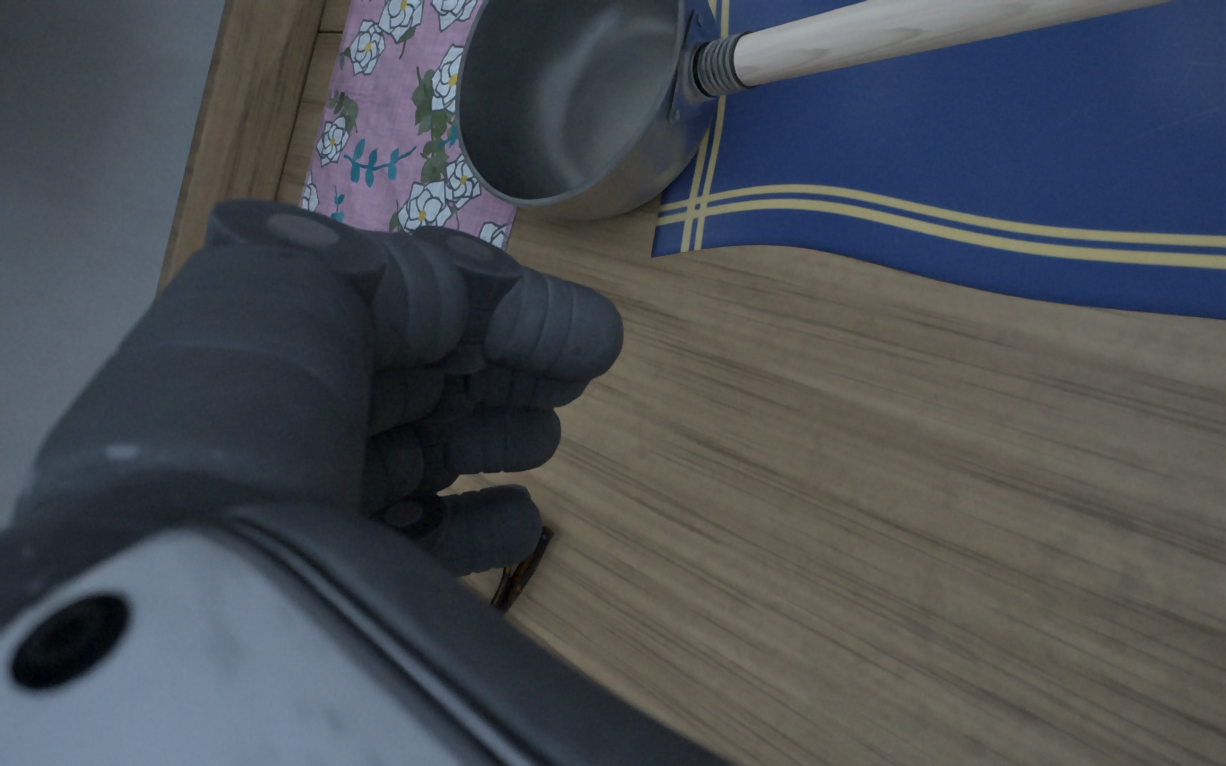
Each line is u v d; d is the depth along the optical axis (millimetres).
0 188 404
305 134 484
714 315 283
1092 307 208
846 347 250
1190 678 188
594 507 309
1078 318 210
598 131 326
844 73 259
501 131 326
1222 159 193
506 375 131
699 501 279
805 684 248
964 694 219
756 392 269
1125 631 197
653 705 283
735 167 283
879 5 182
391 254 85
